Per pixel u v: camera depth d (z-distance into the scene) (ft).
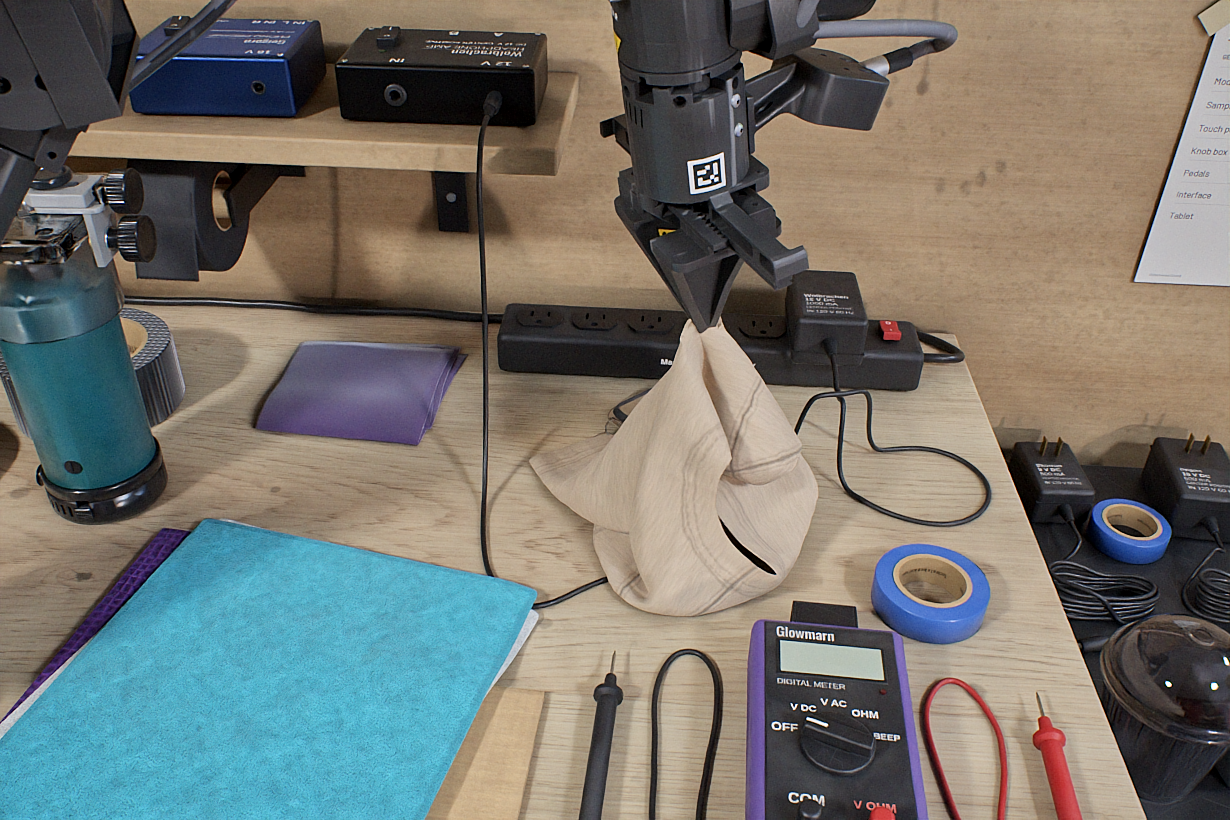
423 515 2.231
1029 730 1.803
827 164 2.677
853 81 1.683
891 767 1.591
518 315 2.676
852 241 2.789
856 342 2.459
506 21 2.527
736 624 1.991
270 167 2.691
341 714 1.742
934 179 2.682
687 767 1.729
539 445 2.440
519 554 2.138
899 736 1.638
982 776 1.726
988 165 2.653
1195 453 2.887
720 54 1.535
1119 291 2.824
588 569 2.106
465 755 1.724
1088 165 2.638
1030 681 1.891
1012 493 2.328
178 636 1.893
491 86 2.196
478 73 2.182
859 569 2.121
